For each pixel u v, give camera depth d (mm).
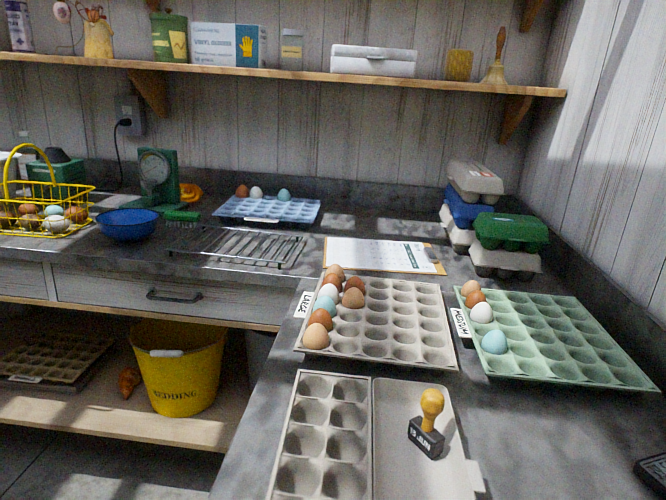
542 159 1313
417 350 705
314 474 483
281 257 1098
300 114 1513
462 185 1139
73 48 1518
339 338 724
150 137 1601
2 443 1579
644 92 831
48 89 1577
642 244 793
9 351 1631
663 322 719
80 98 1578
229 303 1082
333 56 1217
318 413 577
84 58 1279
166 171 1355
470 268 1108
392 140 1513
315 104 1496
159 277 1077
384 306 850
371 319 809
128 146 1622
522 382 687
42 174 1359
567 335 785
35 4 1479
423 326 799
